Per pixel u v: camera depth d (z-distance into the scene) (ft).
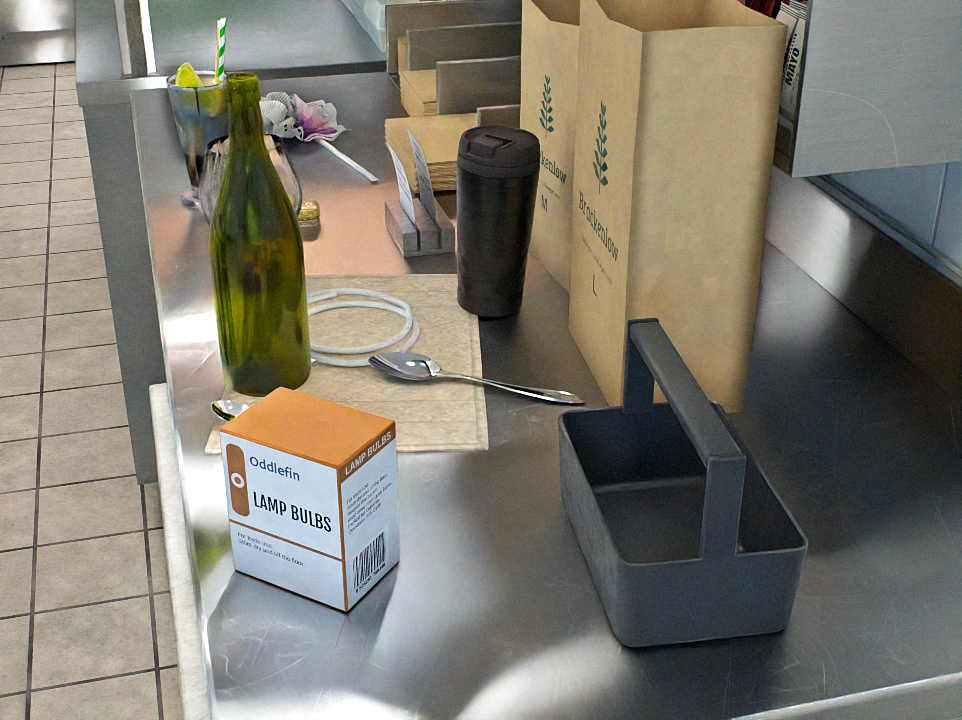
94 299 11.395
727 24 3.677
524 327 4.282
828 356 4.106
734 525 2.748
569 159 4.313
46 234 12.676
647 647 2.899
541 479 3.491
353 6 7.864
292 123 5.909
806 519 3.330
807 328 4.277
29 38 17.679
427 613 3.002
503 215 4.143
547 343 4.183
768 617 2.898
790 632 2.944
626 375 3.286
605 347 3.821
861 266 4.280
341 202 5.262
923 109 3.546
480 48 6.376
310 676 2.816
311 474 2.865
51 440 9.346
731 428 3.258
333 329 4.255
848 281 4.372
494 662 2.856
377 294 4.450
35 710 6.952
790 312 4.382
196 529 3.290
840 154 3.542
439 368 3.968
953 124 3.593
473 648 2.896
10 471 8.990
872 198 4.409
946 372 3.889
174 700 7.018
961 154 3.646
